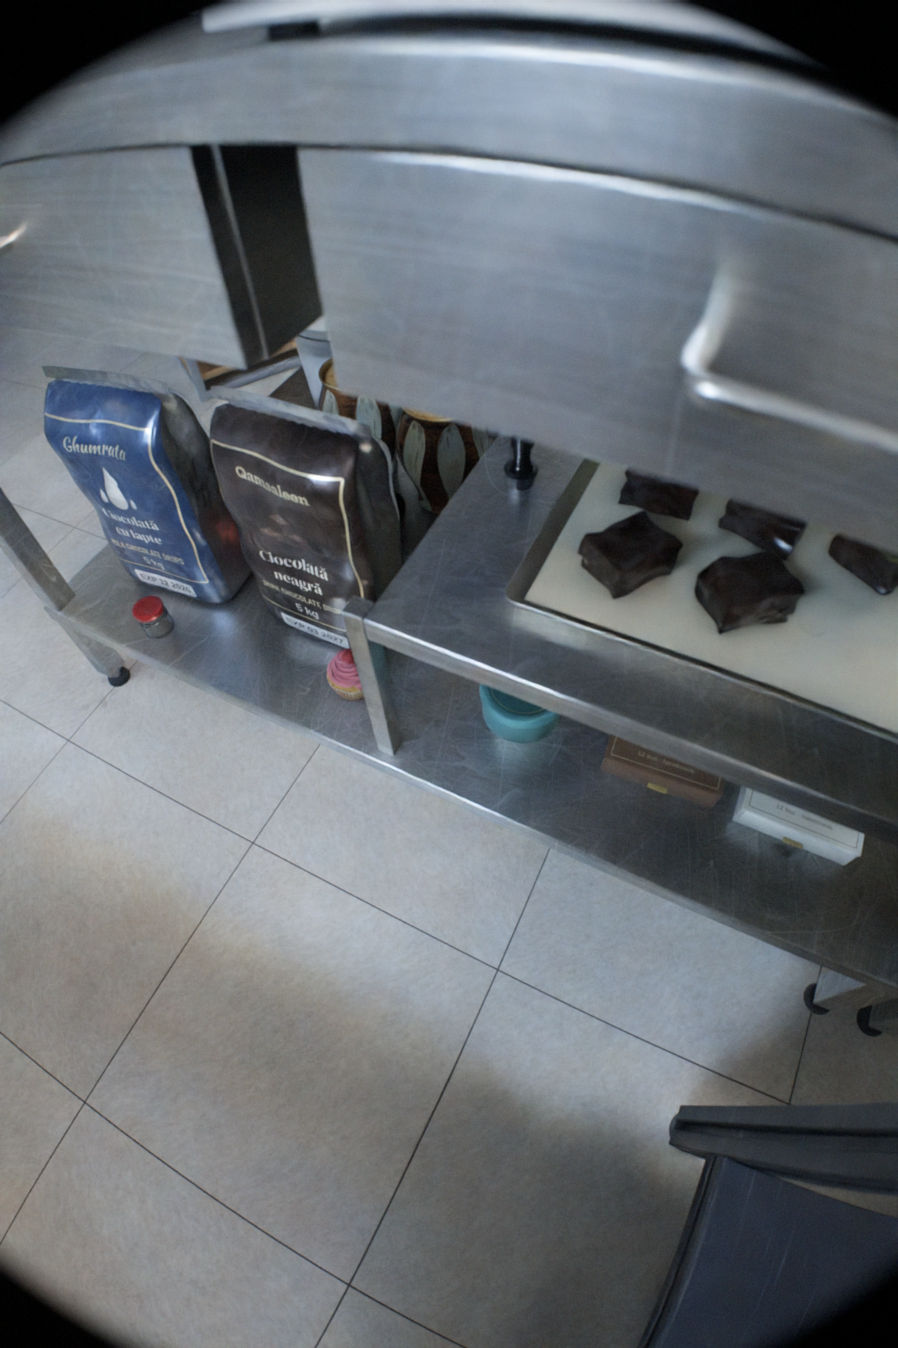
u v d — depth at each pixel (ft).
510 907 2.993
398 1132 2.492
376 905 3.018
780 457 0.876
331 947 2.915
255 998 2.797
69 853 3.193
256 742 3.530
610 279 0.794
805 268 0.675
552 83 0.614
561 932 2.922
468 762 2.613
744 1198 1.710
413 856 3.144
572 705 1.736
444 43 0.623
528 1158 2.425
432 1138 2.477
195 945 2.931
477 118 0.677
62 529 4.593
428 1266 2.219
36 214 1.101
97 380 2.379
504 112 0.660
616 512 2.103
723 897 2.277
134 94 0.796
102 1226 2.275
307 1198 2.358
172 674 2.990
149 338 1.260
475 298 0.899
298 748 3.501
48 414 2.451
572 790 2.530
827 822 2.289
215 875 3.117
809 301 0.702
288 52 0.685
